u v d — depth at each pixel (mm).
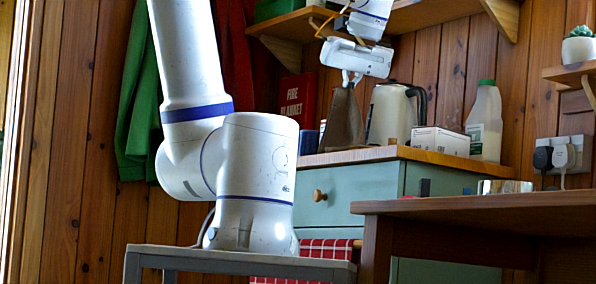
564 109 2234
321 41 3121
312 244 2292
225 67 3154
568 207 1474
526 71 2362
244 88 3130
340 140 2449
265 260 1738
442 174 2217
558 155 2171
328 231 2342
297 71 3199
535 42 2344
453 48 2589
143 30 2870
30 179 2800
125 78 2882
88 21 2913
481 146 2335
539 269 2170
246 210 1821
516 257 2144
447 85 2596
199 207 3158
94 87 2928
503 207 1565
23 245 2792
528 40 2365
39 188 2817
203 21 1928
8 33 5115
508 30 2375
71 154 2887
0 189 2900
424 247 1972
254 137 1826
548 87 2297
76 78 2893
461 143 2300
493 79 2453
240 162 1829
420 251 1966
